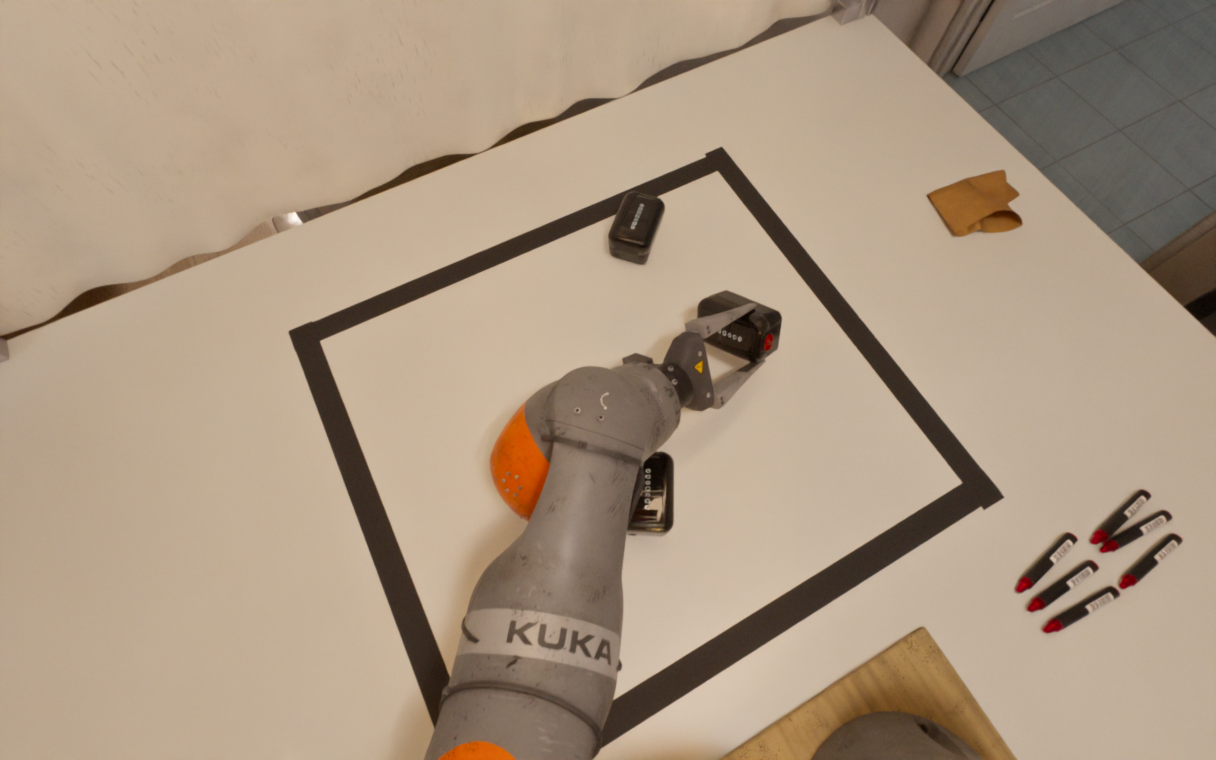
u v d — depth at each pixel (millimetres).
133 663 740
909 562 790
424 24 847
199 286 957
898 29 2114
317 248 986
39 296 902
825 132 1090
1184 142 2127
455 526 807
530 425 569
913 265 975
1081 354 912
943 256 983
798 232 1001
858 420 869
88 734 710
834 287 958
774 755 690
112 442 853
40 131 731
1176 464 843
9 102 693
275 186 958
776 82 1140
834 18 1208
